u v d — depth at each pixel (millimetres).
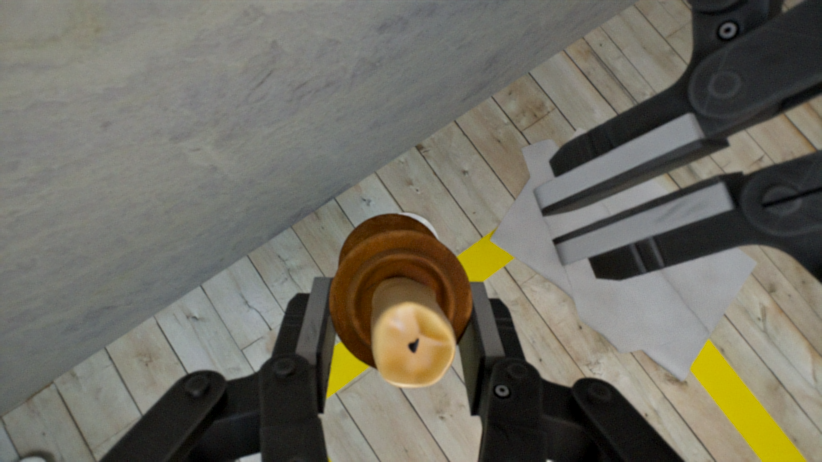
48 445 486
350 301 134
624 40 617
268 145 356
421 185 563
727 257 558
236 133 316
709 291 549
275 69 284
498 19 415
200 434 105
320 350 126
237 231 461
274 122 334
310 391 113
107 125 239
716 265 556
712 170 583
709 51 91
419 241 141
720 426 518
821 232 83
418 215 555
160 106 251
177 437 100
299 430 97
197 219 388
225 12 224
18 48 179
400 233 142
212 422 109
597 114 593
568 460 120
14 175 230
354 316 133
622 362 528
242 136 324
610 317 531
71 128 227
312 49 289
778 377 532
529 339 530
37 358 427
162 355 510
